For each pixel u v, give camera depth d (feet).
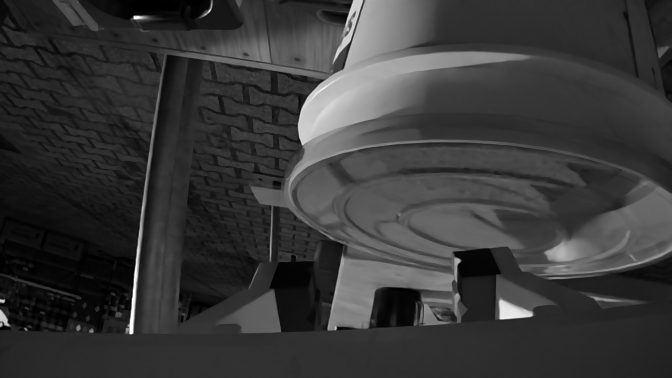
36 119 9.061
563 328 0.262
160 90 2.752
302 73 2.122
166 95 2.722
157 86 6.988
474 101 0.821
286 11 1.750
